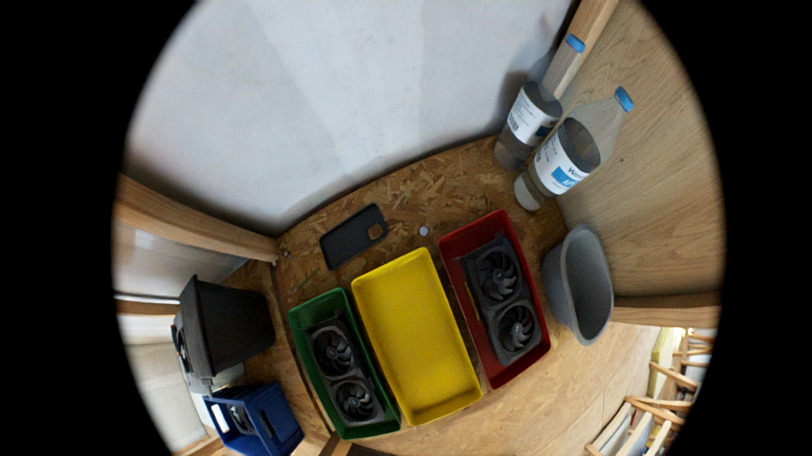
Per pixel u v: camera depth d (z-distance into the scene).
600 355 0.493
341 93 0.209
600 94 0.175
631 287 0.229
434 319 0.371
